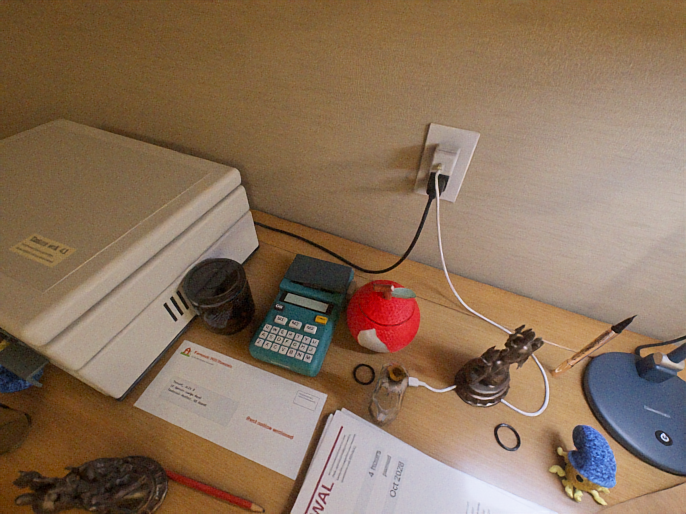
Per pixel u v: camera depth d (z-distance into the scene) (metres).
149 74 0.582
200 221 0.437
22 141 0.510
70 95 0.722
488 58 0.358
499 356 0.370
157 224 0.379
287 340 0.436
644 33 0.297
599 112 0.350
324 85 0.459
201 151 0.667
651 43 0.299
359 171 0.536
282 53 0.452
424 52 0.380
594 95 0.342
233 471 0.363
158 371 0.441
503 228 0.497
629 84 0.325
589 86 0.339
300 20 0.413
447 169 0.426
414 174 0.497
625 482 0.366
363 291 0.437
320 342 0.438
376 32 0.386
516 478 0.366
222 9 0.445
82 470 0.287
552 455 0.383
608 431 0.402
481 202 0.483
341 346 0.475
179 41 0.508
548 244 0.484
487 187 0.462
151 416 0.401
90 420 0.396
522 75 0.356
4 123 0.947
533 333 0.332
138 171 0.458
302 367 0.419
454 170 0.460
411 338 0.431
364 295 0.429
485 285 0.566
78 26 0.573
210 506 0.340
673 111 0.325
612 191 0.399
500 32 0.339
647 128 0.343
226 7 0.440
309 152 0.552
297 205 0.659
